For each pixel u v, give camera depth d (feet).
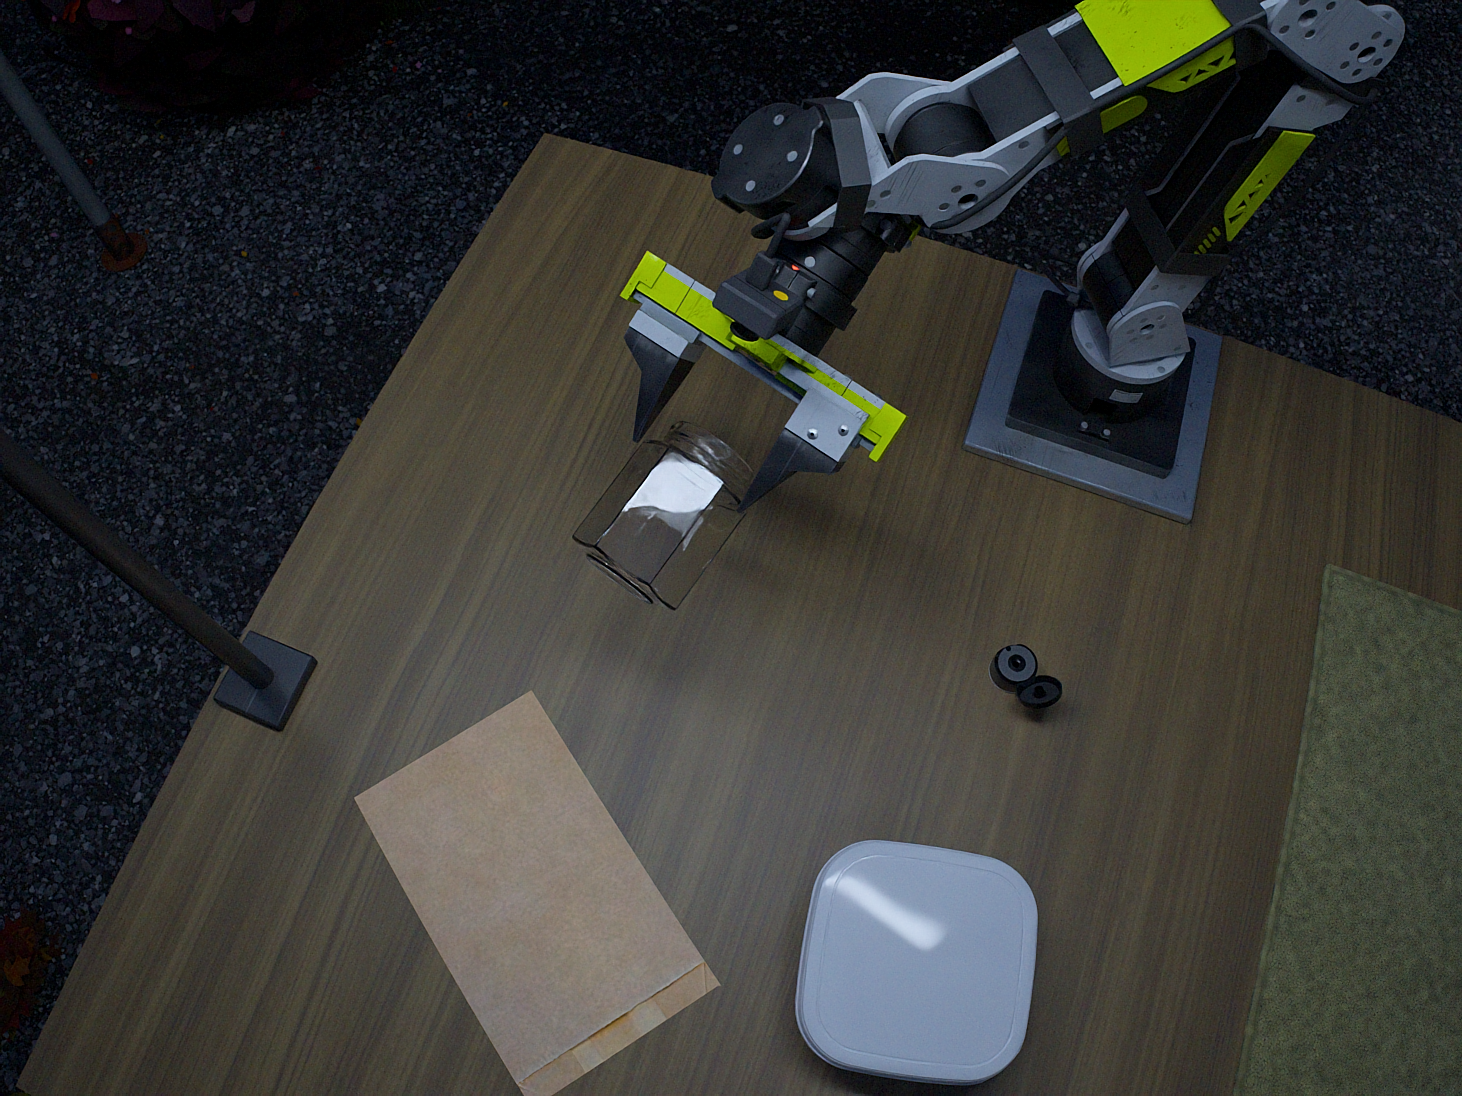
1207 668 2.664
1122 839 2.475
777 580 2.730
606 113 7.293
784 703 2.595
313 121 7.205
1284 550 2.815
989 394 2.941
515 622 2.658
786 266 1.985
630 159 3.323
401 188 6.948
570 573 2.719
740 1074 2.231
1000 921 2.173
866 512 2.819
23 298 6.503
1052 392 2.894
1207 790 2.529
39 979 4.731
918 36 7.760
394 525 2.759
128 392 6.224
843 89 7.467
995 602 2.724
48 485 1.610
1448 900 2.403
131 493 5.924
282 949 2.297
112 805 5.161
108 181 6.970
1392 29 1.731
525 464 2.847
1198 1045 2.272
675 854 2.433
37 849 5.033
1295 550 2.816
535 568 2.721
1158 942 2.372
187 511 5.894
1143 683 2.643
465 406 2.917
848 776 2.524
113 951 2.267
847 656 2.651
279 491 5.953
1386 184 7.366
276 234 6.760
